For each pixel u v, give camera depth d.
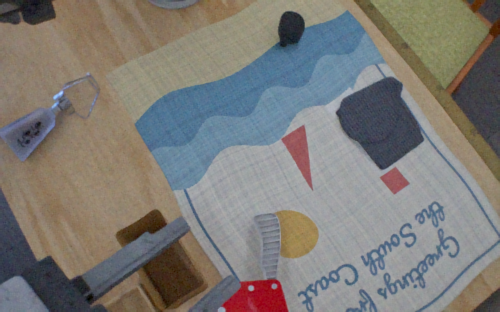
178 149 0.769
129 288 0.702
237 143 0.777
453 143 0.796
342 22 0.855
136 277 0.707
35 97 0.787
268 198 0.752
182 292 0.704
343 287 0.715
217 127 0.783
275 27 0.845
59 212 0.730
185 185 0.752
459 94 1.835
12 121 0.772
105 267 0.281
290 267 0.722
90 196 0.741
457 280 0.724
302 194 0.757
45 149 0.760
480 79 1.861
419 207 0.759
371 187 0.765
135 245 0.303
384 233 0.743
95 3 0.847
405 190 0.766
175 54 0.819
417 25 1.330
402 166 0.778
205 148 0.772
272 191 0.756
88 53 0.815
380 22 0.859
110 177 0.751
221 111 0.792
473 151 0.793
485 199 0.767
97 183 0.747
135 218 0.734
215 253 0.722
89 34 0.827
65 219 0.728
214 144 0.775
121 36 0.828
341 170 0.771
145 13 0.844
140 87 0.799
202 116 0.788
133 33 0.831
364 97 0.789
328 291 0.713
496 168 0.784
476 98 1.834
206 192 0.751
